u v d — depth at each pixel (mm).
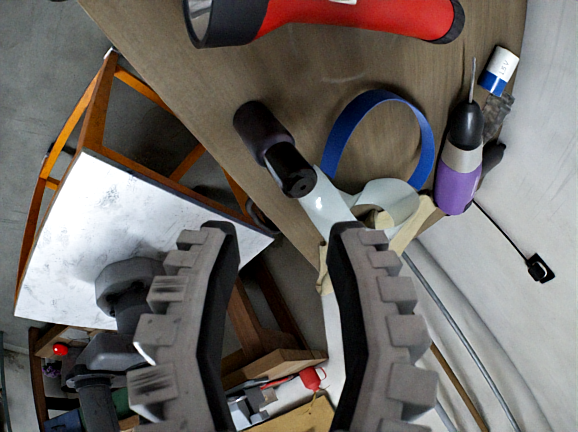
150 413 50
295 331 1220
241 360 805
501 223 583
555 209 380
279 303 1312
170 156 1044
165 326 64
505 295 725
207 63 153
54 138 738
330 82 204
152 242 442
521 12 212
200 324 67
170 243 465
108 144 872
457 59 239
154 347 60
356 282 80
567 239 375
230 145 209
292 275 1450
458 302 1093
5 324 1154
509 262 626
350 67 201
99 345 295
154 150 989
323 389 1051
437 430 868
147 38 125
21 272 435
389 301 72
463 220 767
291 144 161
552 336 529
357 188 336
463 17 150
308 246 389
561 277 430
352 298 75
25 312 394
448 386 945
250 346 796
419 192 426
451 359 994
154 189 369
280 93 194
